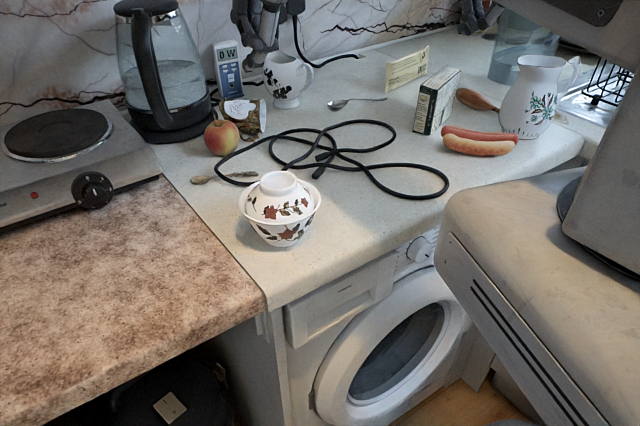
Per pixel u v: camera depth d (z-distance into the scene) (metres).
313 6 1.009
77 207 0.676
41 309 0.528
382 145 0.784
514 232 0.313
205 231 0.630
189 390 0.918
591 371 0.246
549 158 0.775
